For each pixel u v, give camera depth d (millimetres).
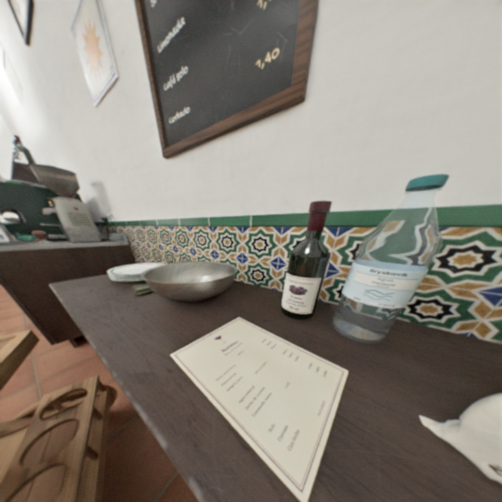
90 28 585
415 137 274
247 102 390
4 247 729
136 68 547
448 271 306
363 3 254
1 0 886
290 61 320
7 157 1994
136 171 776
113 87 646
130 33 509
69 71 776
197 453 132
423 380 202
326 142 342
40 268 831
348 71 288
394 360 233
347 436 145
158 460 547
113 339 265
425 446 139
